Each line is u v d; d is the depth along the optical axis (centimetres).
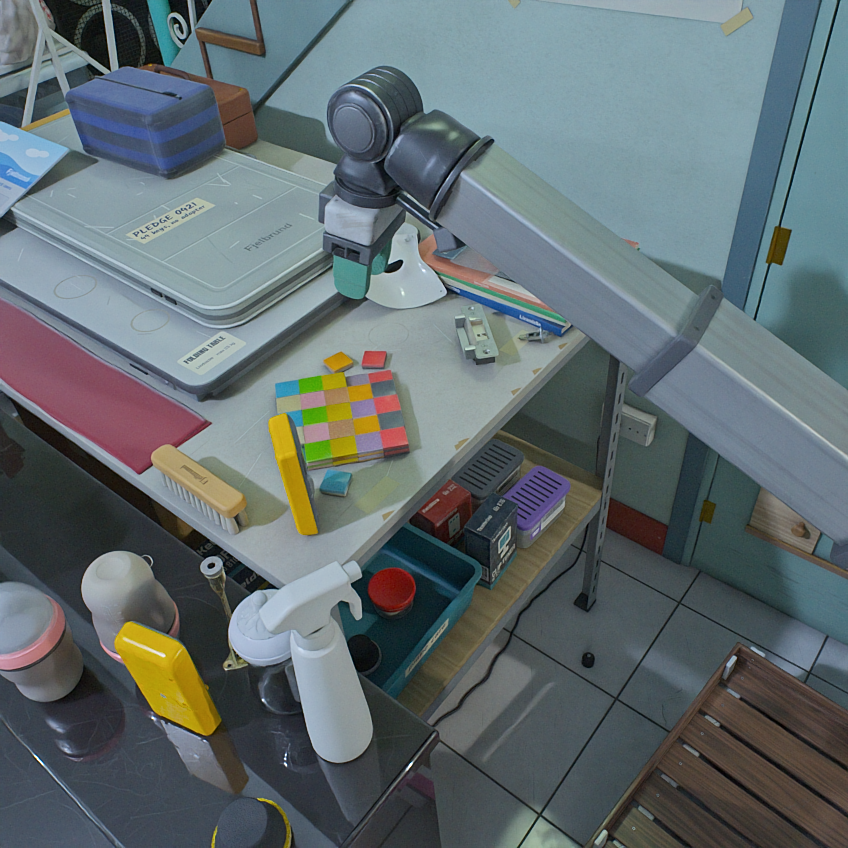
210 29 196.3
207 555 140.0
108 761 77.5
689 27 127.5
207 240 129.1
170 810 73.7
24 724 80.9
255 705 80.8
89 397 115.4
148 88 145.0
